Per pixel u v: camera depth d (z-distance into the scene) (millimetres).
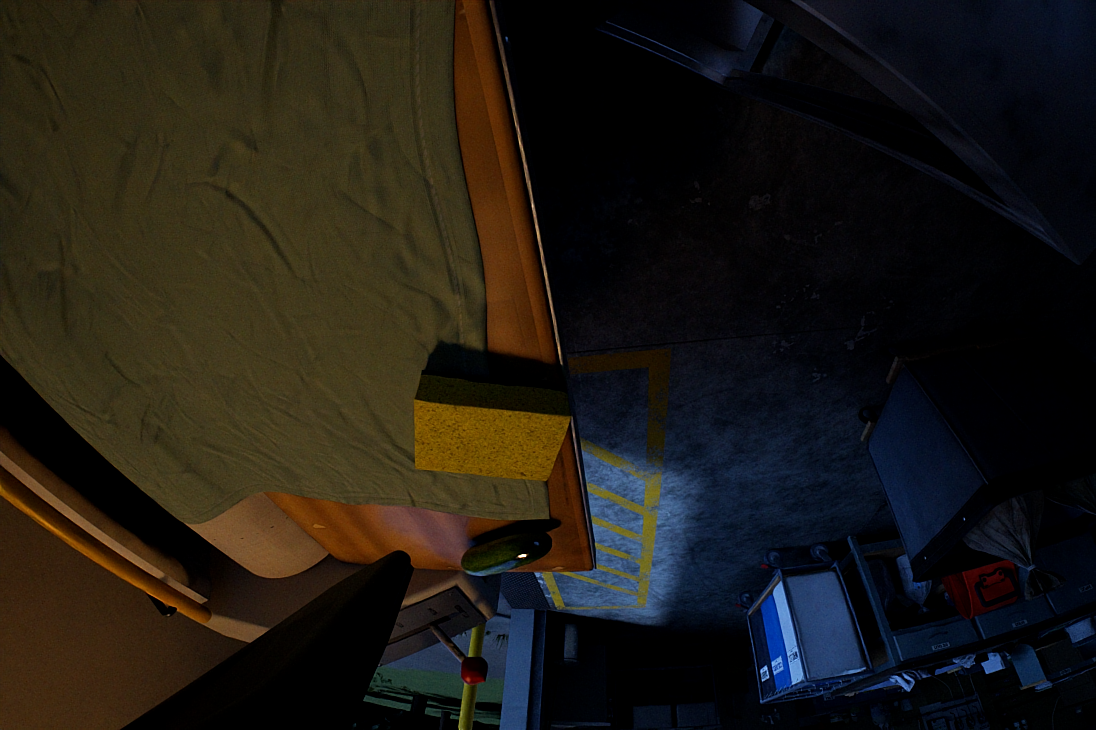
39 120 126
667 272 1157
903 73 128
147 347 228
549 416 206
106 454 266
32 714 278
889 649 1665
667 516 2080
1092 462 616
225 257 181
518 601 3190
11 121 124
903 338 1204
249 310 203
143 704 428
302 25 114
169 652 498
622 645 4121
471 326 200
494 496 306
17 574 314
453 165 148
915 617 2231
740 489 1876
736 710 4076
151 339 224
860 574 2039
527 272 179
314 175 152
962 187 240
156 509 402
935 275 1028
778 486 1845
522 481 287
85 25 102
